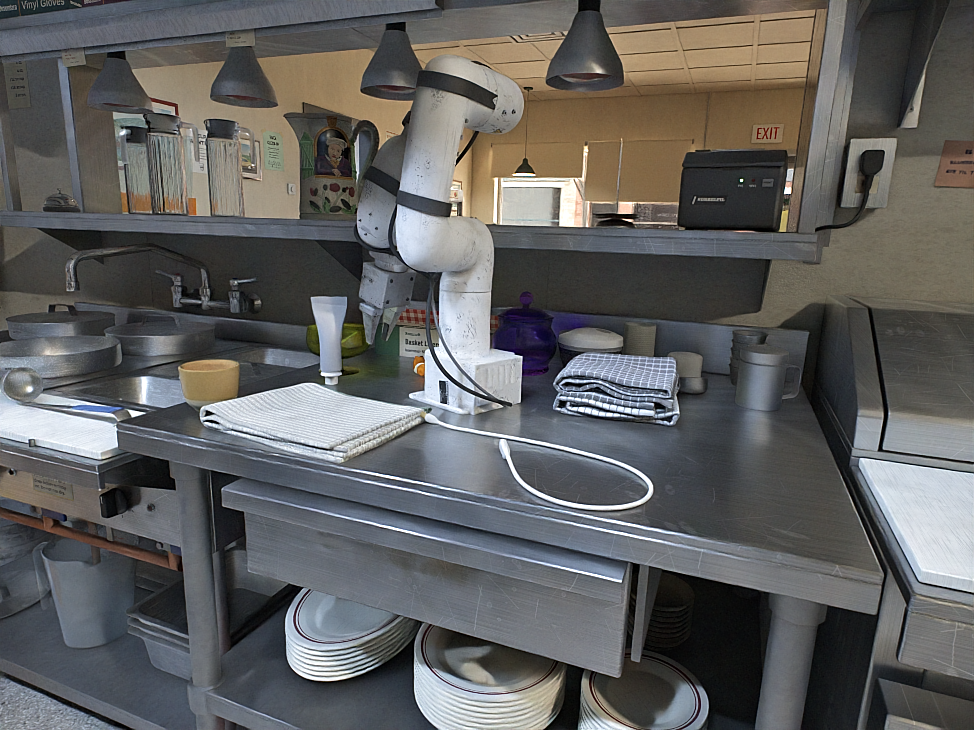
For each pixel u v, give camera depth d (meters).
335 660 0.930
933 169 1.067
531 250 1.361
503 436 0.793
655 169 7.144
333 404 0.871
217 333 1.691
